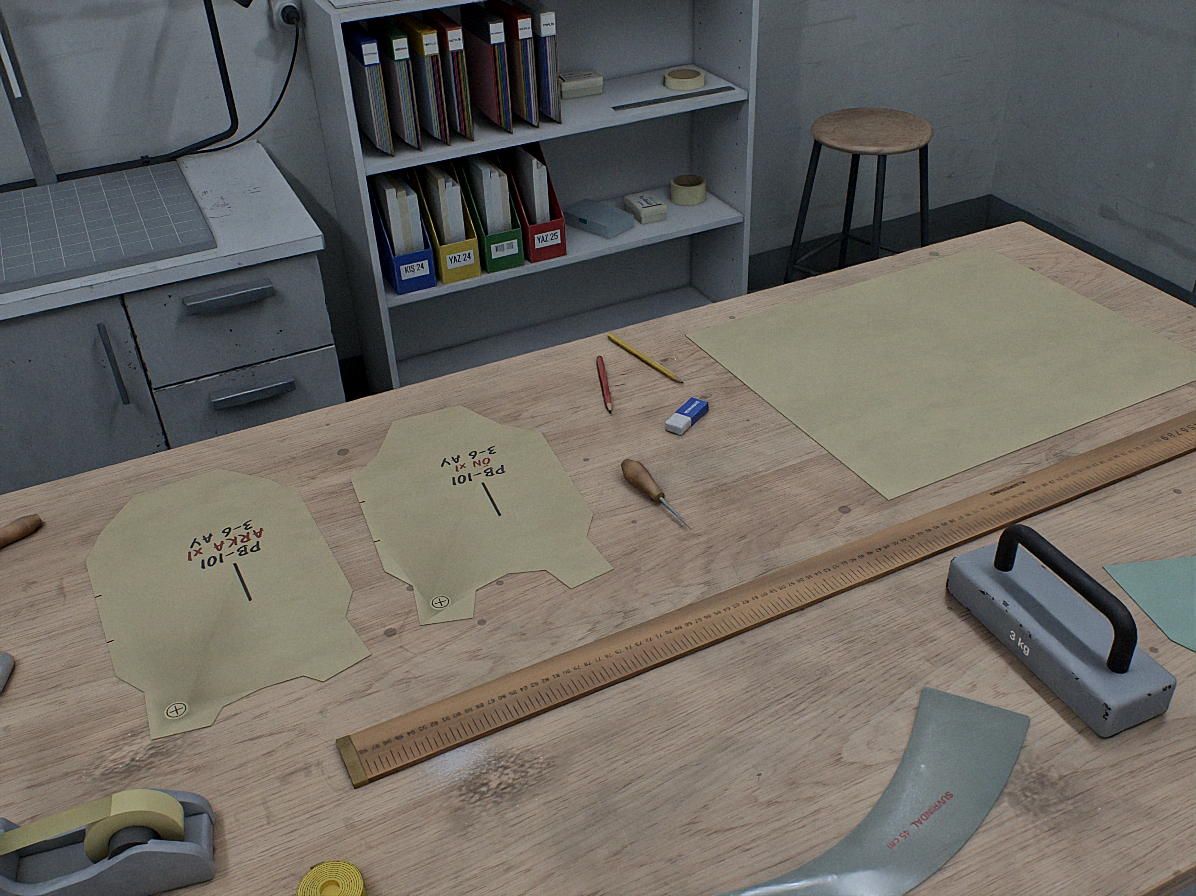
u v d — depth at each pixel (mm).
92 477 1241
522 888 808
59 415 2108
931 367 1362
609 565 1088
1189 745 890
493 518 1154
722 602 1033
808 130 3269
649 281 3268
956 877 803
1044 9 3307
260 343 2210
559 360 1409
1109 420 1259
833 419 1279
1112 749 889
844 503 1155
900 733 910
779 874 810
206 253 2086
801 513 1144
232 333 2174
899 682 954
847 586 1045
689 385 1351
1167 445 1206
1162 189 3113
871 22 3174
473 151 2530
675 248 3249
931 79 3370
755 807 857
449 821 857
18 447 2105
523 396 1344
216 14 2433
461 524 1148
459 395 1351
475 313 3069
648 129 3012
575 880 812
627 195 2979
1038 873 803
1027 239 1642
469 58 2605
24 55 2315
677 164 3108
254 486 1214
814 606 1033
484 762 901
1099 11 3137
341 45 2283
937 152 3526
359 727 936
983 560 1016
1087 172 3331
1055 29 3291
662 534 1125
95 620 1053
